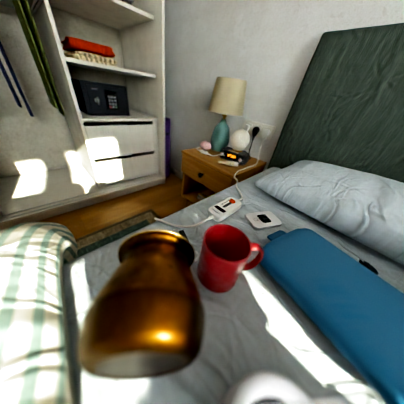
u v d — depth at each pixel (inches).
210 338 8.87
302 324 10.02
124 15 39.73
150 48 44.03
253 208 19.99
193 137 56.78
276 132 36.59
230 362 8.18
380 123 23.29
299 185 18.71
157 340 4.94
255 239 15.61
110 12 39.19
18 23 38.92
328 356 8.88
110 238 39.53
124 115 49.88
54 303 7.65
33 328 6.44
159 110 50.48
